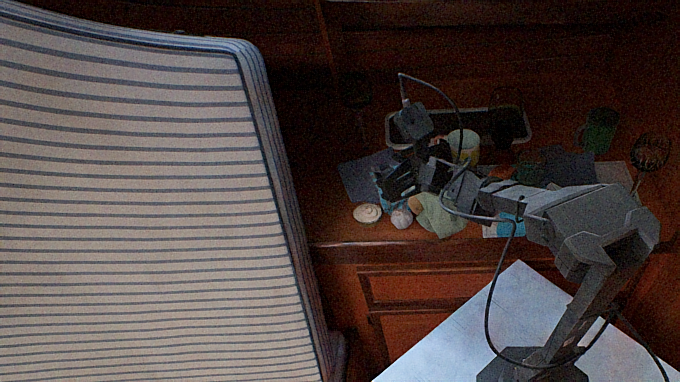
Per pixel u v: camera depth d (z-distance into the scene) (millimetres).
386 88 1385
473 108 1325
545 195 494
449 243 988
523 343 864
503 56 1400
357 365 1275
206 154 735
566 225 424
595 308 498
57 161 732
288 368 1001
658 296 1160
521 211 525
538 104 1357
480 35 1346
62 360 944
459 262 1069
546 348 613
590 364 842
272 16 1230
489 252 1019
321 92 1363
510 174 1148
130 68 674
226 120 712
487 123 1293
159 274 846
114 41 663
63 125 706
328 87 1376
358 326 1278
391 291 1128
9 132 712
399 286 1112
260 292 885
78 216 781
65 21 668
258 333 939
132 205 774
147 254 823
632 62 1275
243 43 715
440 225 1044
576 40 1407
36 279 842
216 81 683
